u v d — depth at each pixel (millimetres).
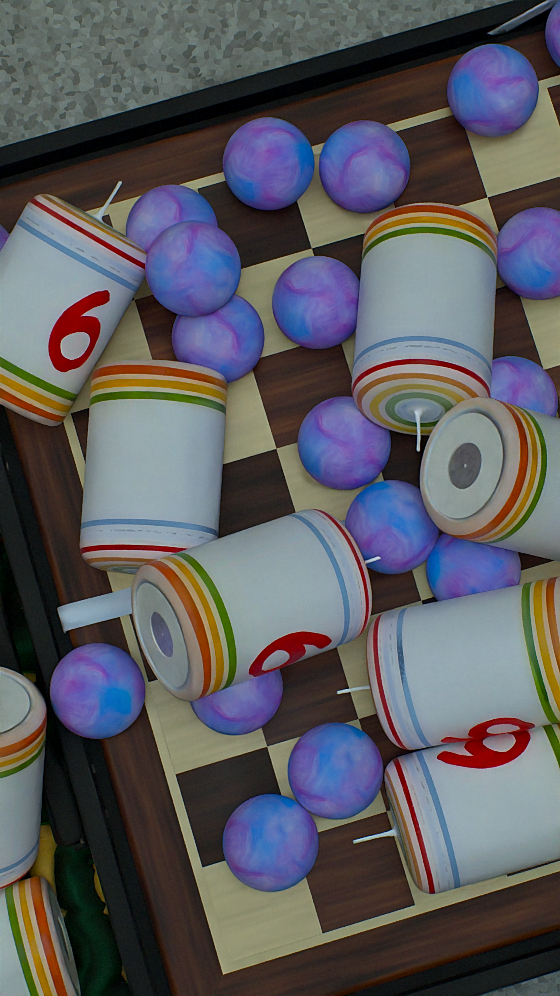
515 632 710
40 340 740
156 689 776
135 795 770
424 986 768
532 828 720
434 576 757
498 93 776
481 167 807
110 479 740
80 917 800
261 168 772
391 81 812
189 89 884
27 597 778
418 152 808
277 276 800
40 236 739
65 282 738
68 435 791
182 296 744
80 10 889
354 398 749
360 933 763
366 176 773
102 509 740
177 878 766
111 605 779
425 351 726
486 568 748
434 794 721
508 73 776
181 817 769
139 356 795
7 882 762
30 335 740
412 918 764
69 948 783
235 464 789
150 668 777
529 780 721
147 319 798
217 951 762
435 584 758
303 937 762
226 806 770
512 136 809
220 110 817
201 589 699
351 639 737
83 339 748
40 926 748
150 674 777
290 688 776
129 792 770
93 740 785
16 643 812
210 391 751
